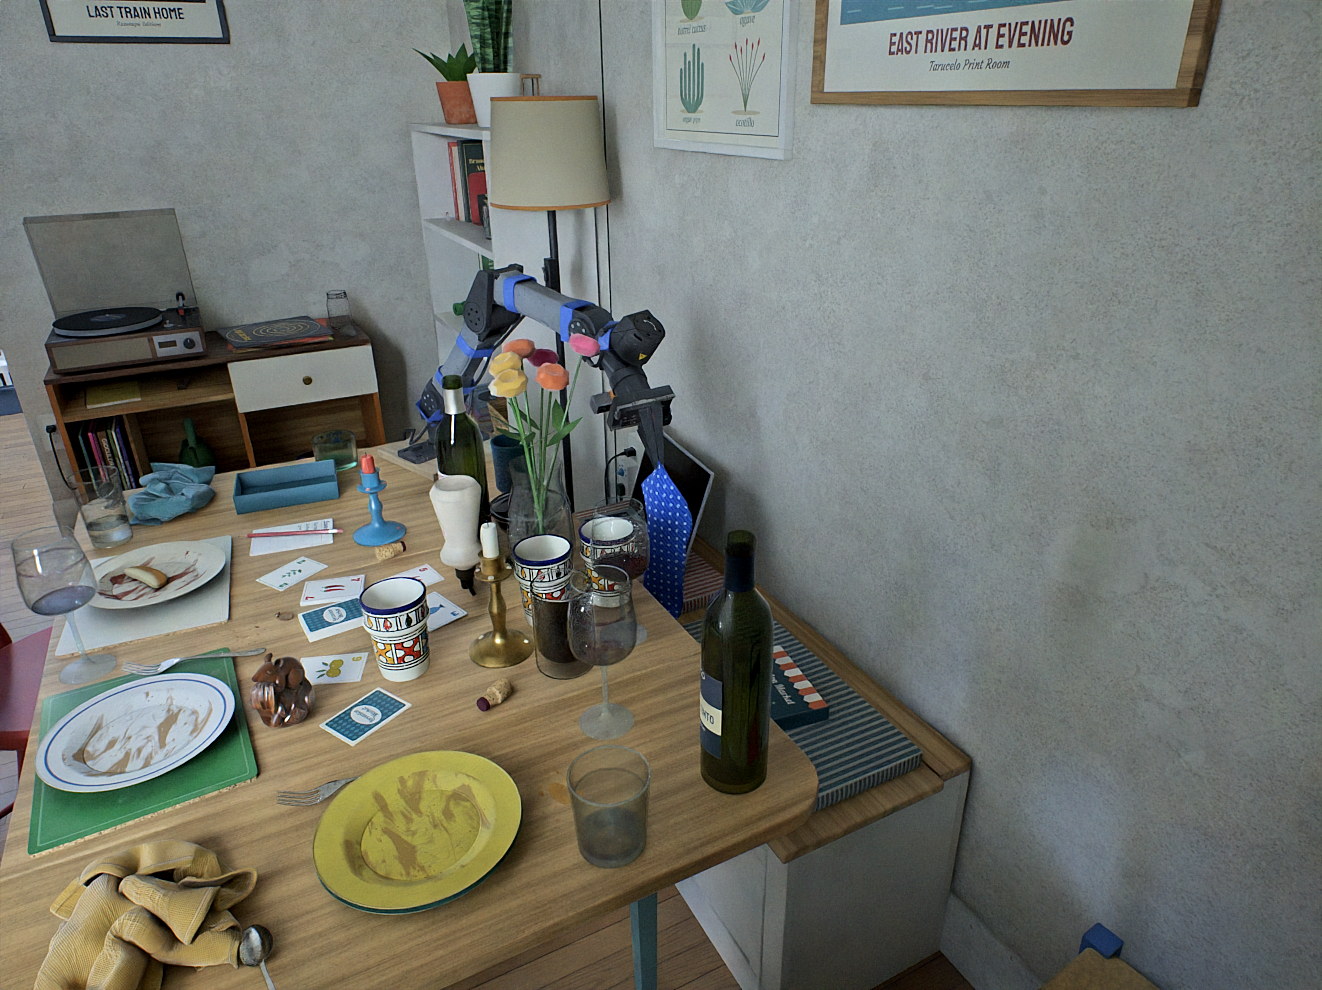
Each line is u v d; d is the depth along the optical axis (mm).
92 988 705
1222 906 1062
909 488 1417
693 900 1648
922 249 1283
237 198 2998
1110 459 1074
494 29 2263
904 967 1548
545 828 895
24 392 2916
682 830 891
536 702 1079
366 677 1129
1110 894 1215
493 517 1435
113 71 2717
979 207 1174
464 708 1070
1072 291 1074
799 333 1599
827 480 1615
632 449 2291
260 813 918
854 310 1448
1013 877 1385
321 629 1209
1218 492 962
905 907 1471
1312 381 855
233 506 1607
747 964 1462
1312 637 904
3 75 2600
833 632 1701
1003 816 1377
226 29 2795
